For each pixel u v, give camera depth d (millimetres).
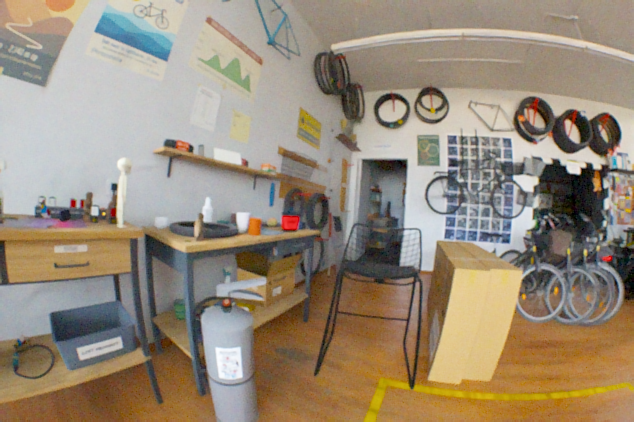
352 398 914
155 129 1042
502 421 557
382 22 2227
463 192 3075
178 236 909
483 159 3096
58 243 397
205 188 1428
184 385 812
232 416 619
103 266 542
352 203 4190
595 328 949
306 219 2683
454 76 3051
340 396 930
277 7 1711
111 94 763
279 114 2123
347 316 1956
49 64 423
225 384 620
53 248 380
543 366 831
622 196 1752
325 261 3399
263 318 1293
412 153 3745
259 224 1243
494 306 953
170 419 569
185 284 794
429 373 1029
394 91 3926
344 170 3853
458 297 1010
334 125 3393
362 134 4185
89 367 429
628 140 1632
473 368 948
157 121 1045
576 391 489
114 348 552
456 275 1028
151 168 1052
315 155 2885
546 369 791
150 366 643
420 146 3683
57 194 581
